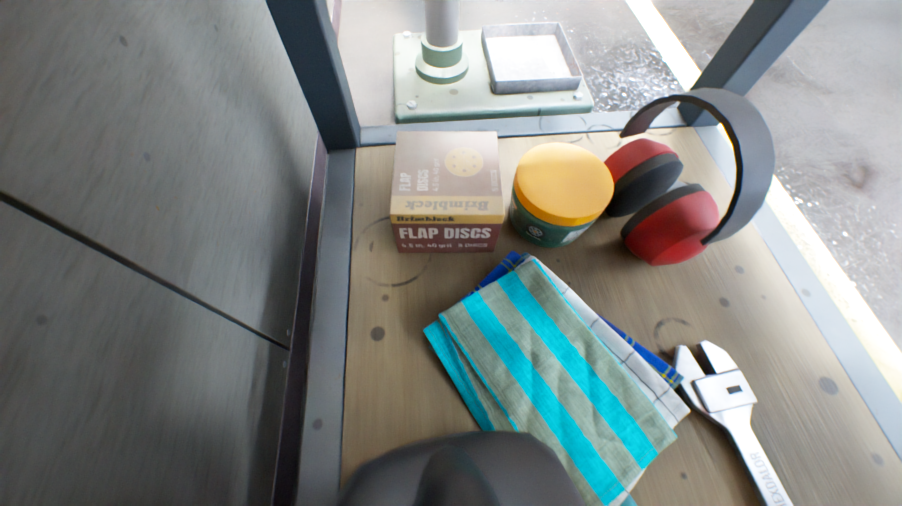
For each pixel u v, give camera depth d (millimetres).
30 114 186
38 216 190
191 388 291
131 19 258
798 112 834
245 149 412
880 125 814
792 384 353
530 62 834
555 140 518
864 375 359
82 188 211
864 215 688
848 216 686
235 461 345
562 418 320
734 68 454
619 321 383
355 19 1012
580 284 404
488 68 814
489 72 807
